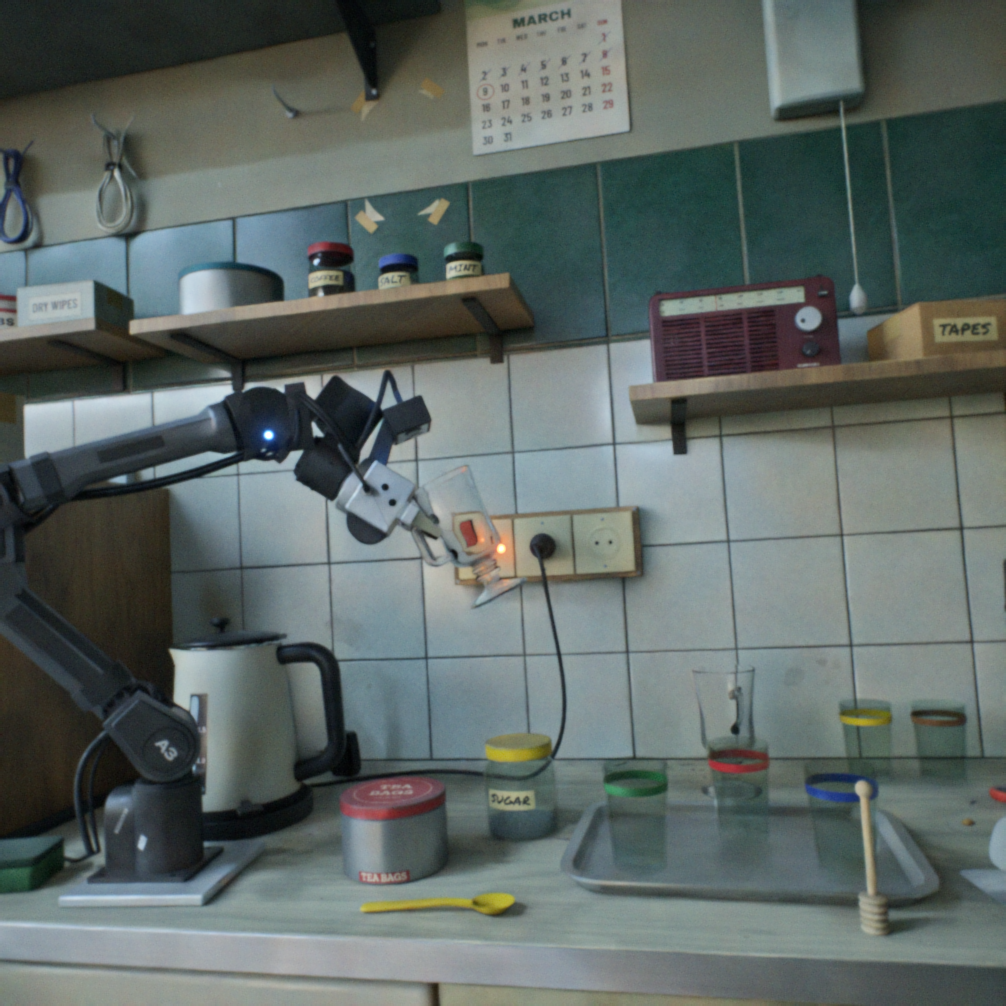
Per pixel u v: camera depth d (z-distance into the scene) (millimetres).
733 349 1011
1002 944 573
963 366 904
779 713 1099
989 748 1044
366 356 1254
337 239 1276
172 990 710
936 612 1066
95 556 1128
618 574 1126
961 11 1104
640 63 1192
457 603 1199
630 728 1138
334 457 858
